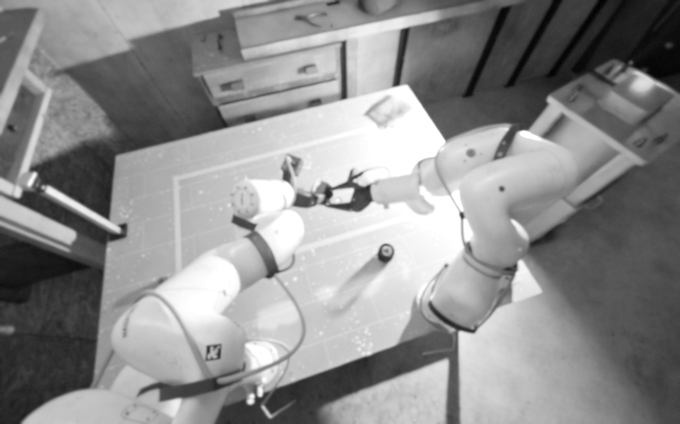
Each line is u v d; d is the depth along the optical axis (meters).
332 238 1.002
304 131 1.255
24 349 1.133
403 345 1.496
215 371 0.294
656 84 1.091
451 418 1.340
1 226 0.826
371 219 1.033
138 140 1.877
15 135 0.970
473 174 0.409
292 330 0.860
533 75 2.457
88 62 1.420
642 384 1.381
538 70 2.422
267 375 0.795
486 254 0.453
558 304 1.571
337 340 0.842
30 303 1.203
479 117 2.275
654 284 1.607
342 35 1.338
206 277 0.376
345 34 1.338
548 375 1.411
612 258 1.686
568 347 1.468
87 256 1.089
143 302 0.322
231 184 1.128
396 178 0.721
